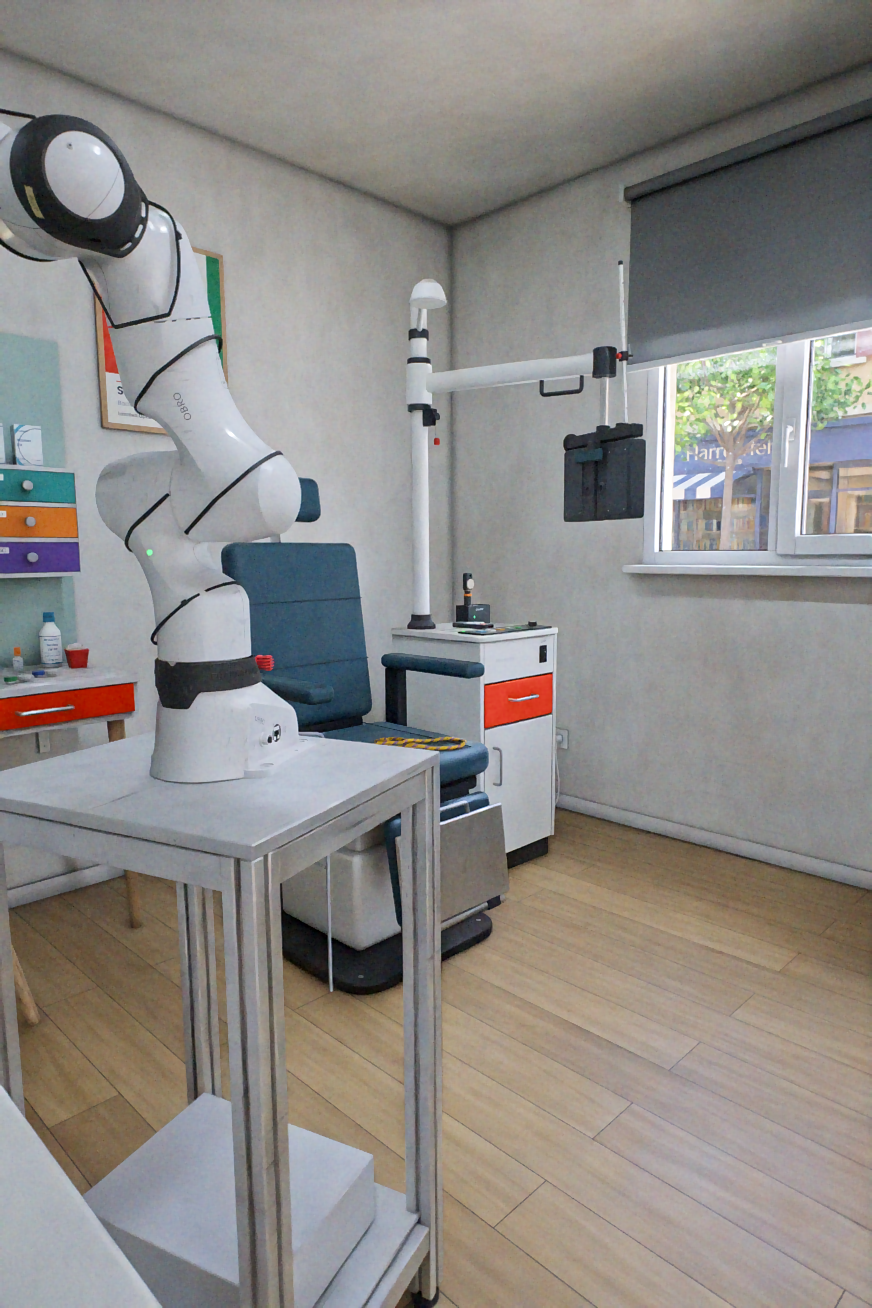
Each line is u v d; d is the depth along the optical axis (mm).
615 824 3237
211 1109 1225
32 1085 1669
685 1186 1393
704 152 2750
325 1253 1030
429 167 3011
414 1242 1119
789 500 2644
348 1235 1080
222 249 2818
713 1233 1297
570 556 3300
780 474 2656
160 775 959
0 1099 336
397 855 1937
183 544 962
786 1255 1255
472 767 2216
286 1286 831
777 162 2517
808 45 2297
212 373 893
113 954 2212
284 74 2420
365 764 1024
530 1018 1897
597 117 2671
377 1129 1535
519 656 2691
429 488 3622
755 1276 1219
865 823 2597
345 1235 1073
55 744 2566
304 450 3133
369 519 3393
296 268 3036
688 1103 1602
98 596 2621
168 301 841
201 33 2226
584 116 2664
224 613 949
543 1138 1509
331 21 2180
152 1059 1752
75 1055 1767
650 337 2868
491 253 3431
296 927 2308
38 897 2559
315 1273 1012
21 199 722
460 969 2121
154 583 946
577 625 3309
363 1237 1115
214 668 945
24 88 2340
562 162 2979
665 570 2901
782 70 2416
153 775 970
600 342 3104
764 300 2579
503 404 3466
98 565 2612
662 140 2823
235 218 2843
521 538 3469
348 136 2783
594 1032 1840
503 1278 1219
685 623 2970
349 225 3189
